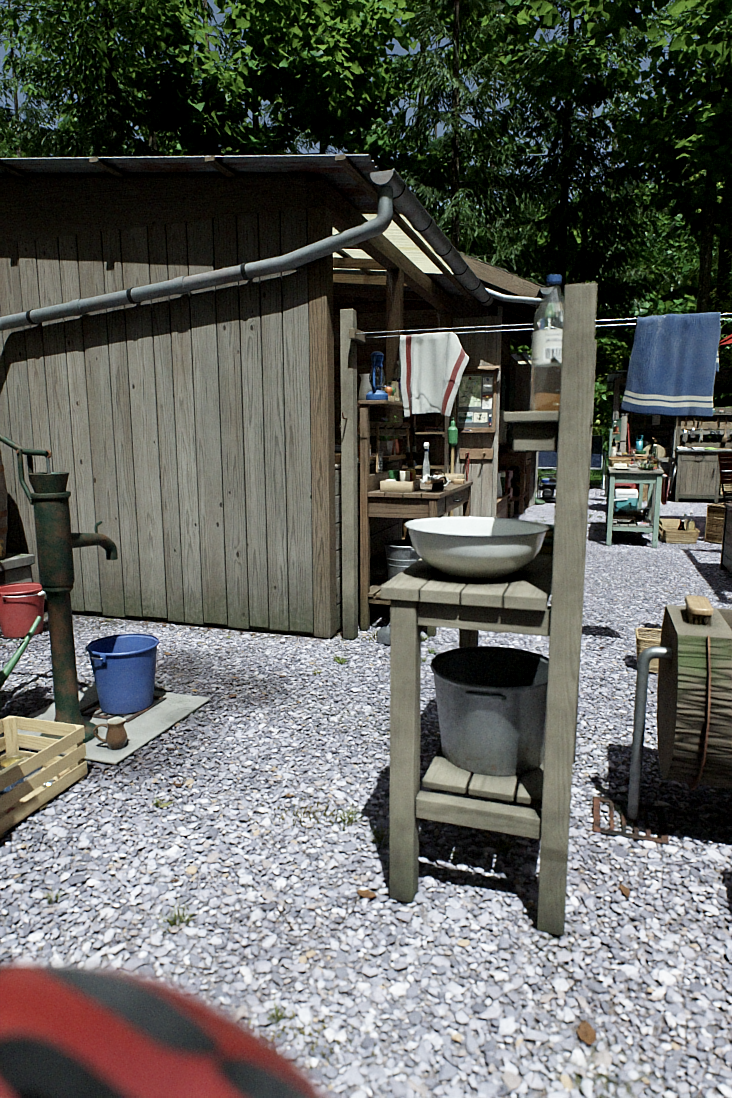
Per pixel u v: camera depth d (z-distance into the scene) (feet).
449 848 6.234
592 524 28.249
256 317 12.004
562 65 54.504
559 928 5.069
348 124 70.174
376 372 22.331
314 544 12.332
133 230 12.492
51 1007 0.797
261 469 12.437
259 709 9.343
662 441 45.505
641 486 31.674
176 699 9.555
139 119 57.591
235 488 12.662
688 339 9.811
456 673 6.252
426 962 4.851
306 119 58.667
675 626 6.110
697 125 50.548
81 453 13.633
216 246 12.028
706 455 36.408
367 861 5.982
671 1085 3.912
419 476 14.974
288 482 12.306
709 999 4.516
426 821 6.671
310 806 6.850
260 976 4.741
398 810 5.339
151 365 12.815
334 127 74.907
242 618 13.053
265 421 12.262
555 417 4.513
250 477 12.533
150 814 6.765
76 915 5.338
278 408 12.143
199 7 63.950
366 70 58.184
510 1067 4.025
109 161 11.893
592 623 13.533
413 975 4.711
